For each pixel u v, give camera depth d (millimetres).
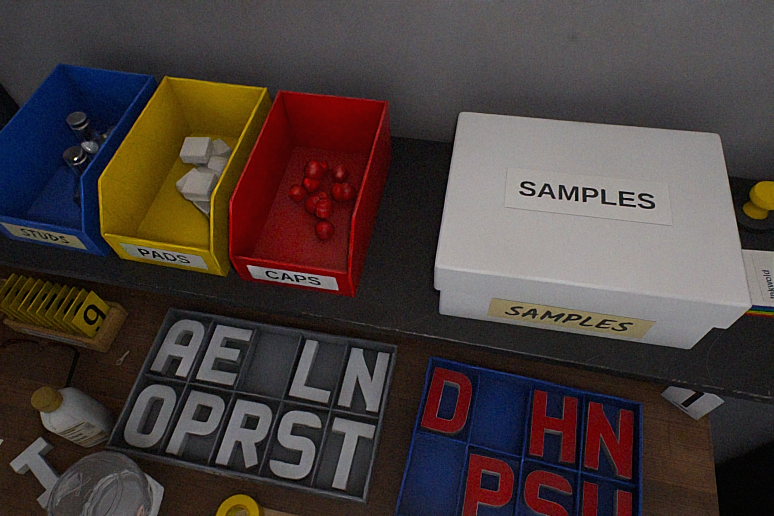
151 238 512
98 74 544
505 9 432
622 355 432
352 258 436
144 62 565
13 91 652
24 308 915
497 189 421
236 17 494
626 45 435
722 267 375
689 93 459
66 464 861
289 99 514
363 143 544
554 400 872
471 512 774
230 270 493
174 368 935
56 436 886
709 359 427
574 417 838
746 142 488
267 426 854
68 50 575
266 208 514
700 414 831
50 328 952
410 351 934
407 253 494
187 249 461
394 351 898
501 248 392
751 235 486
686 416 853
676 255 382
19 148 517
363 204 449
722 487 1179
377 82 520
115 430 852
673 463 817
